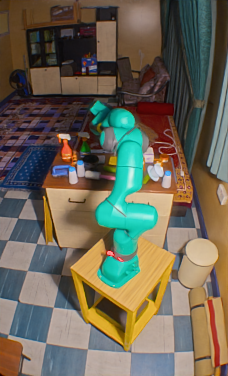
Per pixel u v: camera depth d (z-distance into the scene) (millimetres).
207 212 2233
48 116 4484
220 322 1469
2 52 4648
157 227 1887
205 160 2367
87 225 1922
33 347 1484
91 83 5063
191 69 2235
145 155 1879
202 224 2328
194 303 1672
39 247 2202
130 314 1062
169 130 3107
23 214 2525
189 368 1368
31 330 1590
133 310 1032
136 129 1094
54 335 1577
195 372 1283
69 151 1876
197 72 2080
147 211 974
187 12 1992
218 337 1383
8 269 1998
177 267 2052
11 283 1893
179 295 1845
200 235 2326
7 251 2148
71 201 1727
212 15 1659
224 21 1626
